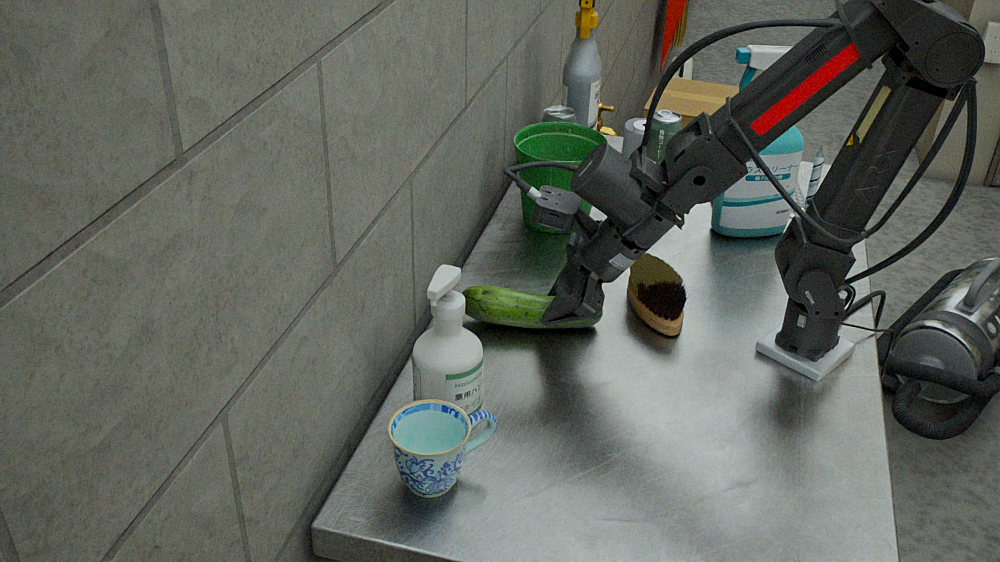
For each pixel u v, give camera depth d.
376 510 0.880
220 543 0.717
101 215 0.513
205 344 0.645
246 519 0.755
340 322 0.883
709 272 1.248
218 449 0.689
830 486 0.922
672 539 0.860
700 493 0.909
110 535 0.572
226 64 0.612
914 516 1.977
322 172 0.787
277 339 0.755
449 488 0.901
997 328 2.155
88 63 0.482
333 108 0.787
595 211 1.381
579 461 0.942
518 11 1.361
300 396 0.820
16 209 0.450
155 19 0.531
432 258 1.143
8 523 0.481
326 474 0.913
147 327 0.574
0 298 0.449
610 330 1.131
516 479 0.918
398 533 0.857
